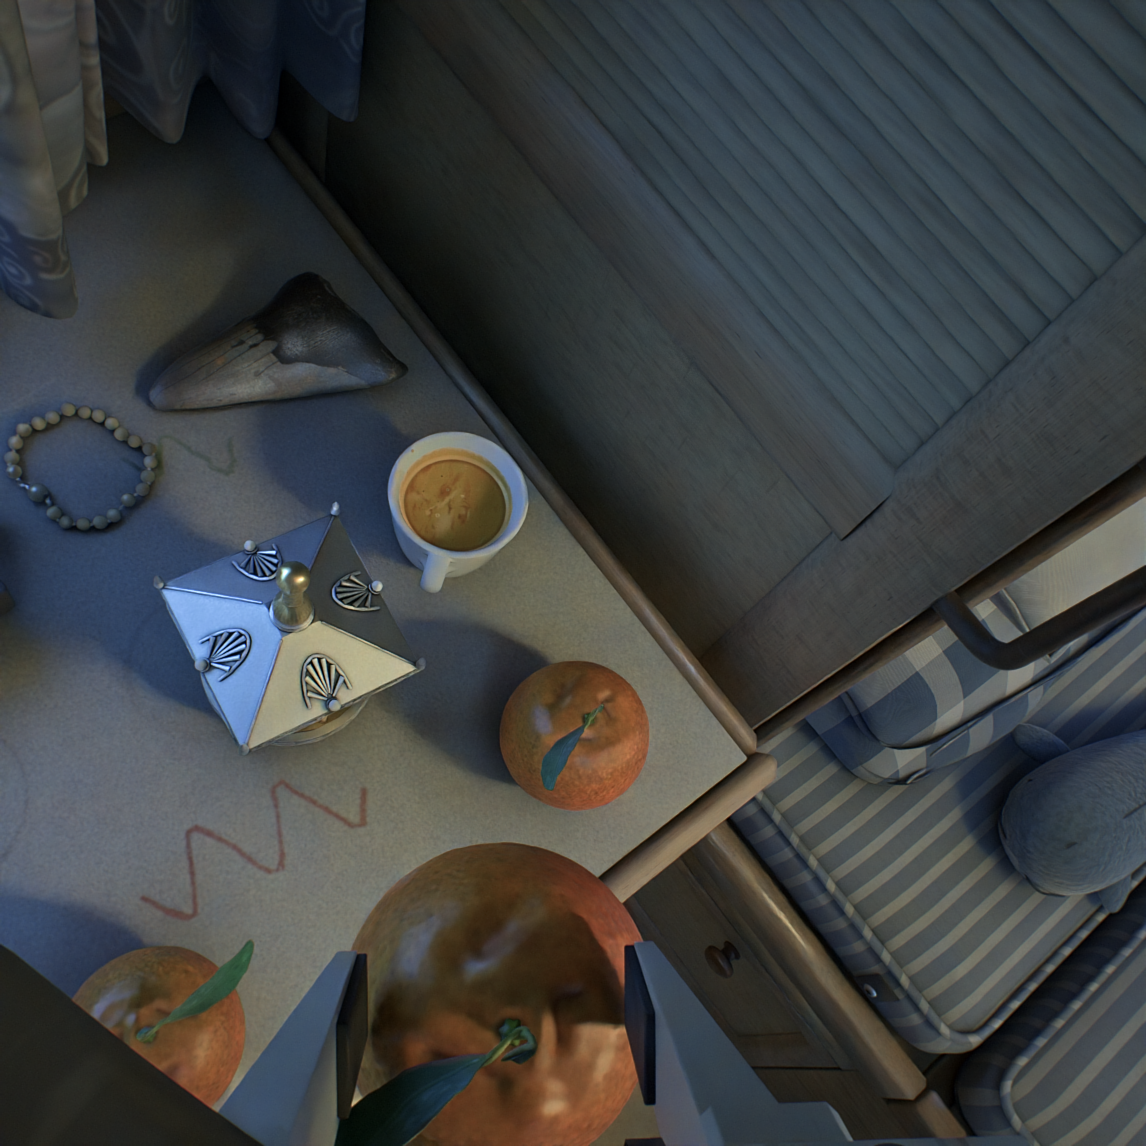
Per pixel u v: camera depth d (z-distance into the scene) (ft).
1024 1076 3.036
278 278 2.099
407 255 2.358
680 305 1.687
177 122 1.956
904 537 1.564
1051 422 1.274
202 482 1.928
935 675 2.743
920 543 1.545
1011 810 3.083
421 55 1.935
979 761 3.257
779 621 1.921
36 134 1.504
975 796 3.216
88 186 2.083
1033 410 1.287
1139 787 3.032
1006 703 2.847
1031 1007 3.217
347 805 1.789
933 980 3.056
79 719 1.750
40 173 1.556
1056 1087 3.010
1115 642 3.496
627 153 1.646
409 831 1.795
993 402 1.334
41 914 1.645
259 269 2.098
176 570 1.865
